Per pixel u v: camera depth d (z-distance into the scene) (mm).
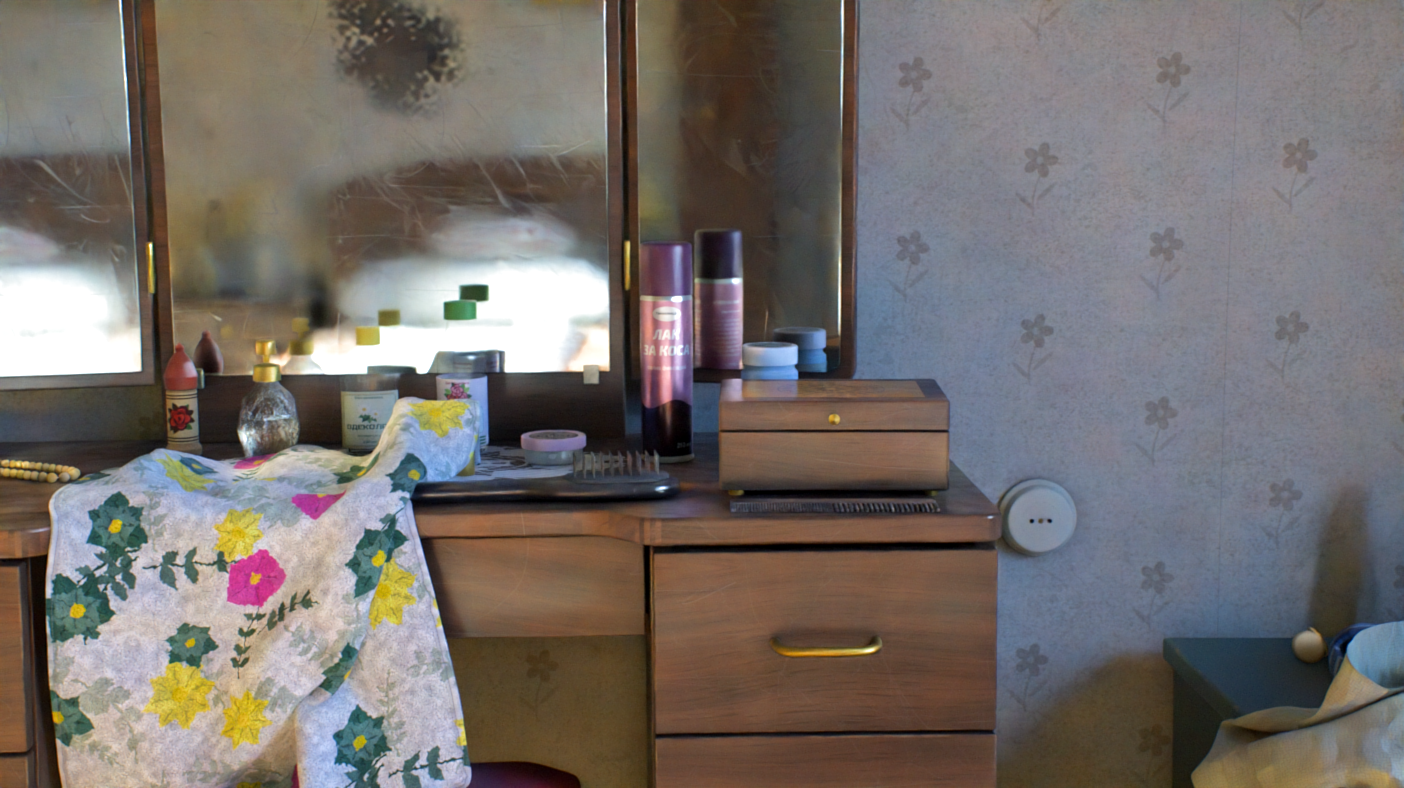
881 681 1596
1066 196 1995
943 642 1593
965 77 1975
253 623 1607
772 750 1601
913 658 1594
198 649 1611
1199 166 1995
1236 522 2049
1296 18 1977
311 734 1581
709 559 1577
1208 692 1865
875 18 1963
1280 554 2055
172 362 1862
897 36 1967
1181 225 2003
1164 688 2072
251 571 1601
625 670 2052
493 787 1679
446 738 1581
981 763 1608
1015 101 1980
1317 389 2031
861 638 1590
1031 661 2064
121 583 1594
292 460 1734
